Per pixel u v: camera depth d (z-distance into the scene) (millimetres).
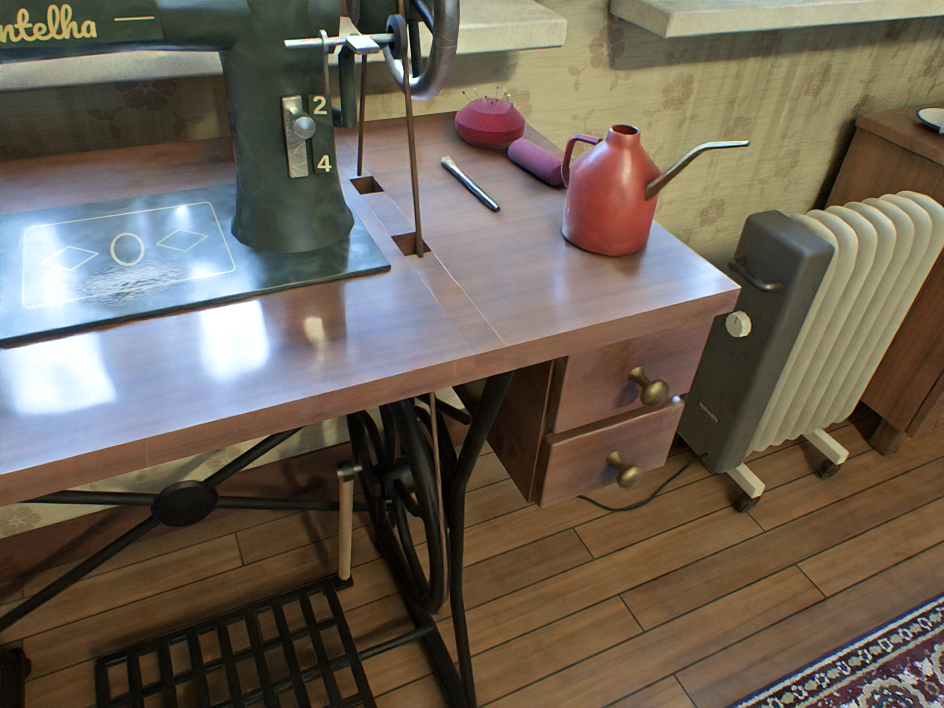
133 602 1144
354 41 446
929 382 1338
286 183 538
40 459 391
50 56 441
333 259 558
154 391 438
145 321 491
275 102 500
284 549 1238
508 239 609
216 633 1112
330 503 994
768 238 1067
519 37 833
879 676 1114
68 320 479
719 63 1163
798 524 1348
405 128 787
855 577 1262
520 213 647
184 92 842
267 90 494
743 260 1116
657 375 608
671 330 578
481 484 1379
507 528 1301
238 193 559
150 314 495
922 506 1401
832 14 1020
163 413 424
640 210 573
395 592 1185
